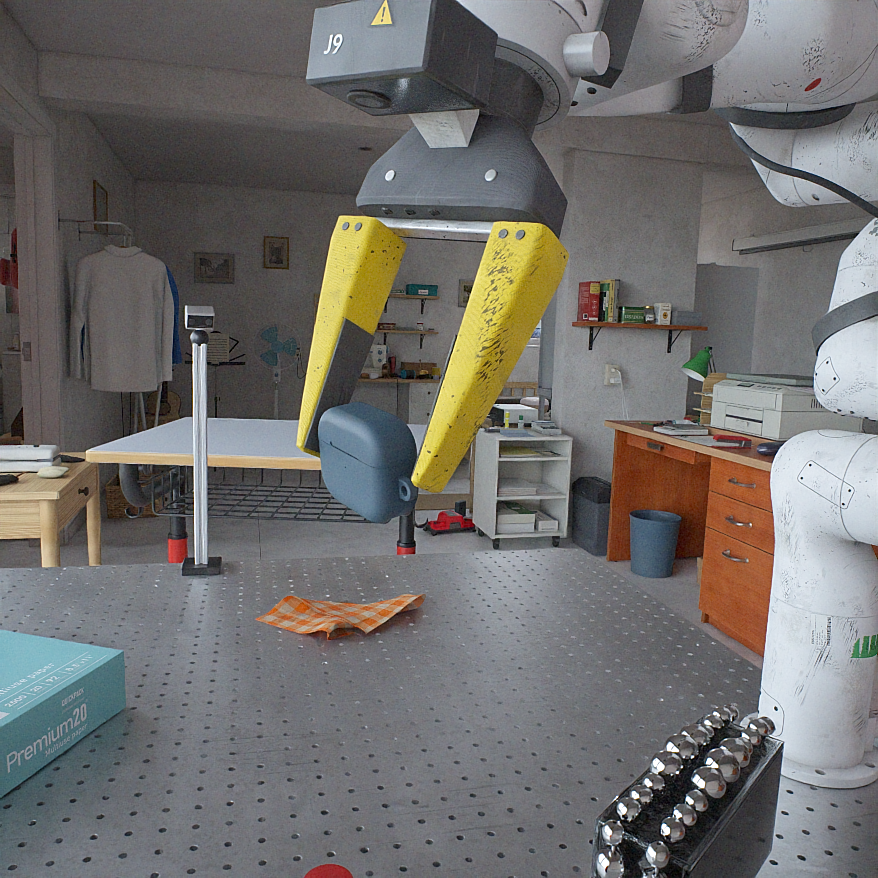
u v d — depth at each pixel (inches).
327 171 224.47
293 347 249.65
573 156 158.15
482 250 274.90
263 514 180.98
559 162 203.12
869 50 20.20
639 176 161.55
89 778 24.89
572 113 19.34
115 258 151.53
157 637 36.55
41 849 21.37
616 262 163.01
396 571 48.07
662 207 163.85
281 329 261.45
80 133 164.24
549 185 12.91
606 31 14.42
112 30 120.38
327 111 143.07
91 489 92.02
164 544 153.21
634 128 158.53
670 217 164.64
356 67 11.68
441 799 24.63
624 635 38.76
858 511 24.18
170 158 212.70
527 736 28.60
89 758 26.06
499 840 22.56
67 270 153.48
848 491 24.37
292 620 39.23
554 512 164.31
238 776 25.37
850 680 25.72
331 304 14.58
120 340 154.01
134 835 22.17
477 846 22.26
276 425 86.37
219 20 115.56
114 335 153.36
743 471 108.37
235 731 28.24
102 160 189.56
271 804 23.93
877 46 20.32
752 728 20.64
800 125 24.43
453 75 11.45
